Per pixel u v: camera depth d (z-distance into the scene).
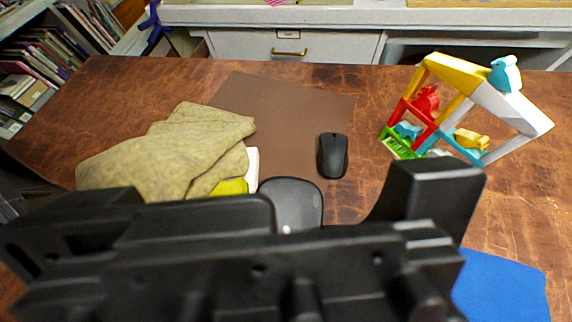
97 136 0.471
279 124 0.444
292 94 0.485
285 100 0.477
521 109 0.194
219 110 0.468
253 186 0.342
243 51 0.752
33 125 0.504
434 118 0.277
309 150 0.407
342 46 0.675
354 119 0.438
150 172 0.284
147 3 0.688
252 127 0.413
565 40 0.576
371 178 0.371
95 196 0.051
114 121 0.490
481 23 0.532
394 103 0.451
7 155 0.145
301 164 0.393
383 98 0.461
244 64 0.557
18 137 0.488
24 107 1.443
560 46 0.591
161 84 0.543
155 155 0.294
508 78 0.189
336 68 0.521
